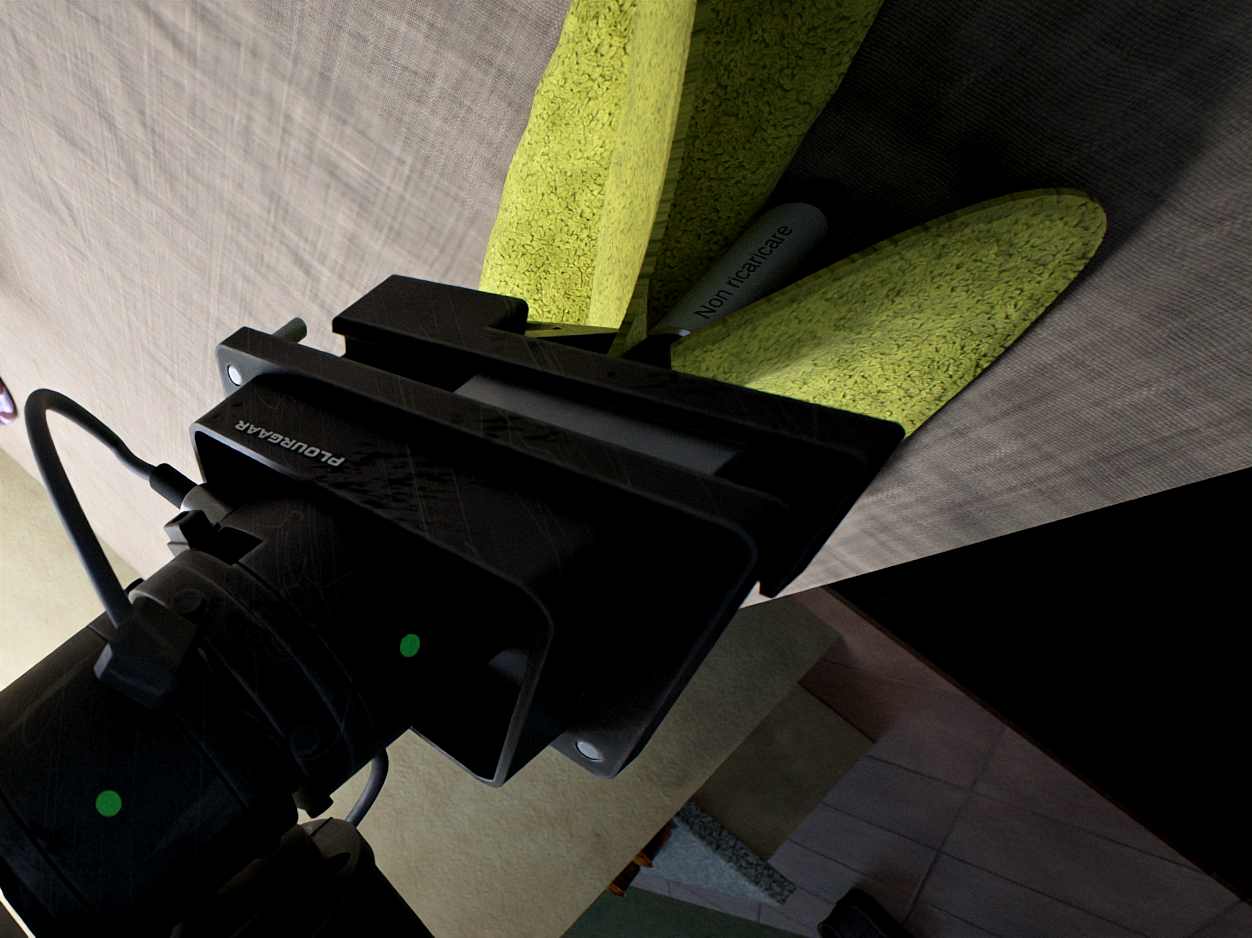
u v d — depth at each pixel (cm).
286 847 11.9
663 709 10.6
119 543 110.2
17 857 9.5
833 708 136.0
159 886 10.1
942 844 142.7
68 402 13.0
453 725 13.8
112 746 9.8
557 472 8.9
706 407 8.5
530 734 11.2
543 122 16.1
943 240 11.7
